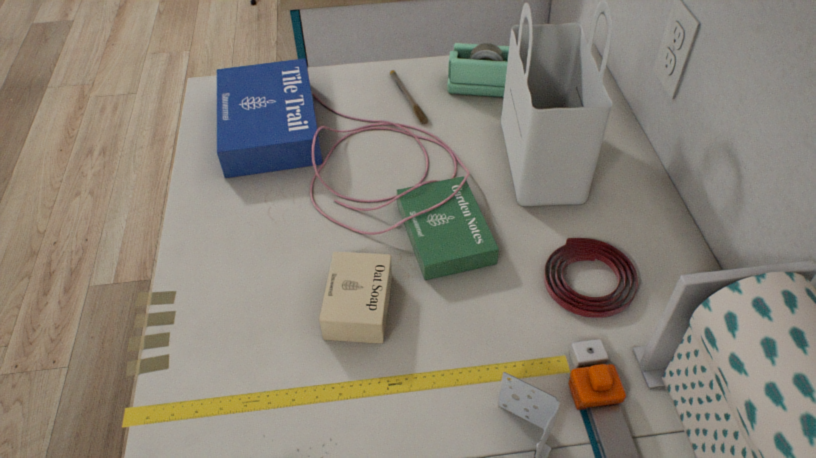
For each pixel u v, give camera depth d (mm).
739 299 571
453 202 855
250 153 911
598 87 819
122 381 1732
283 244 851
